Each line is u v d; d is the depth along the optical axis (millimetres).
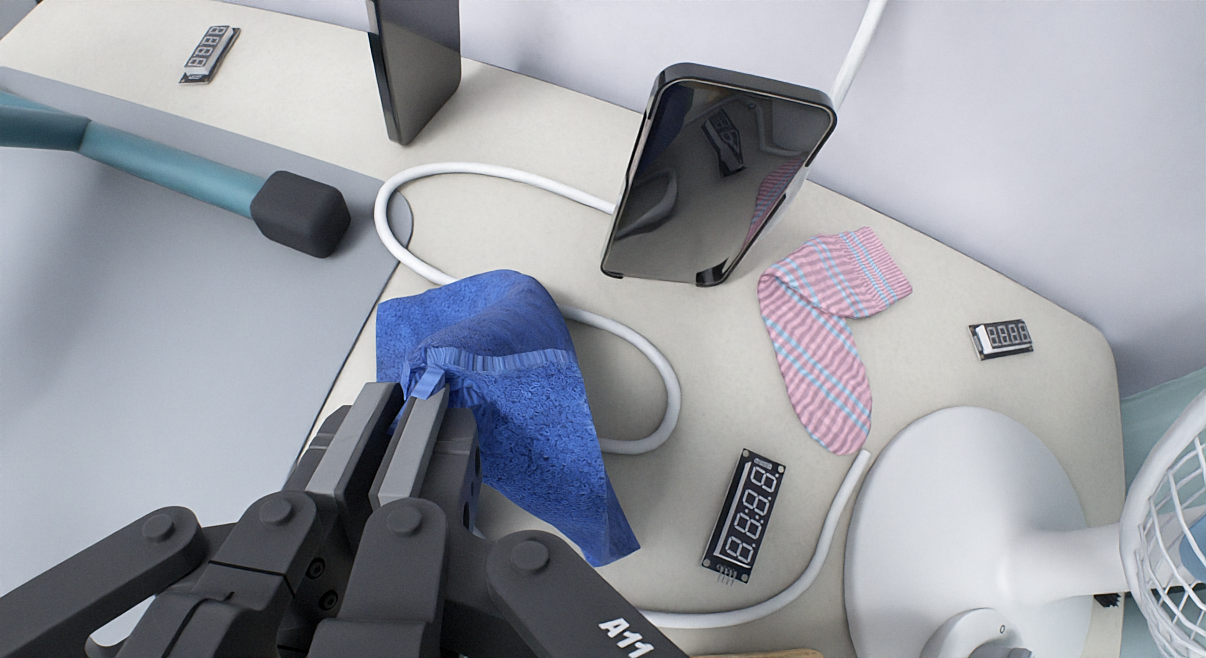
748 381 307
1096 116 261
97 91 315
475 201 324
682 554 263
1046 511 270
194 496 229
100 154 267
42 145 238
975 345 345
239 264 280
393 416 108
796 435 298
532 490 129
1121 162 277
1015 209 351
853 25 286
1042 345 362
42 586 51
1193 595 94
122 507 218
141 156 265
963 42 265
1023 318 369
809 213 366
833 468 294
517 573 67
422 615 60
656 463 280
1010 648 215
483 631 69
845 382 311
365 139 331
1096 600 284
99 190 282
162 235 278
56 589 52
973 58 271
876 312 335
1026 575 229
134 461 228
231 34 349
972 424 300
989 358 343
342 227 287
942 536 258
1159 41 203
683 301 320
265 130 322
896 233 375
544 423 123
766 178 234
